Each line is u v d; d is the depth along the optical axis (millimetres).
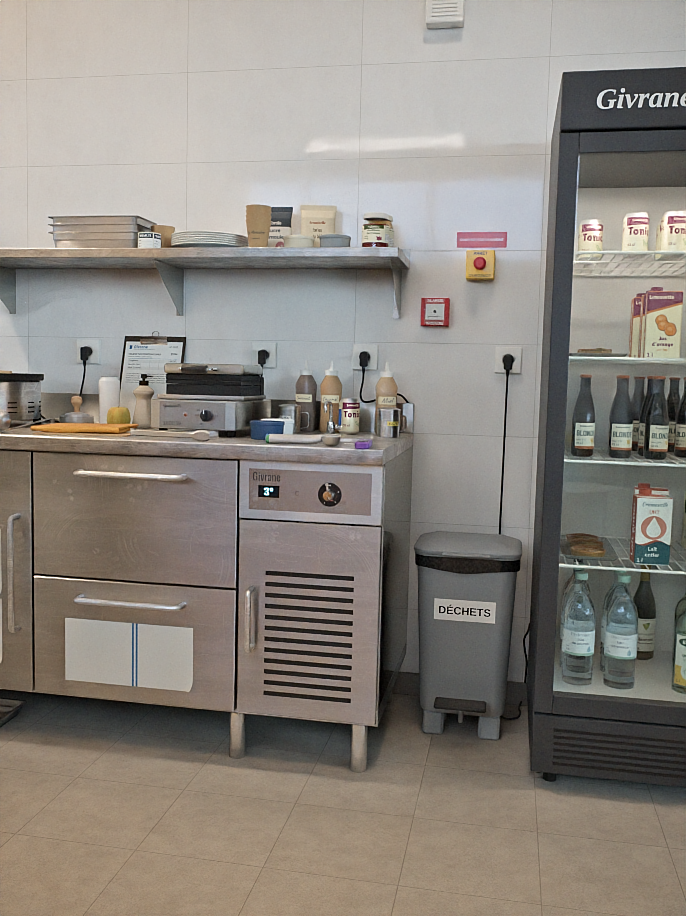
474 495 2912
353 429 2767
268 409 2839
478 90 2802
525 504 2882
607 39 2716
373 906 1801
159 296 3066
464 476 2913
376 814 2181
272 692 2366
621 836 2103
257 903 1801
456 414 2901
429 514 2946
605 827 2144
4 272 3091
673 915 1795
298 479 2303
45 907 1770
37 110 3095
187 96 2987
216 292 3025
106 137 3054
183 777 2355
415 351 2910
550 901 1833
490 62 2788
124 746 2540
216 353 3043
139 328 3090
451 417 2905
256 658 2368
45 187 3114
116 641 2438
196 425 2525
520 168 2797
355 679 2319
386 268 2878
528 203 2801
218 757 2483
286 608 2339
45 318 3155
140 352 3074
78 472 2368
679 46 2678
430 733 2683
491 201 2823
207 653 2390
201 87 2975
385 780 2366
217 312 3030
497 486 2895
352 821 2143
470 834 2095
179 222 3029
